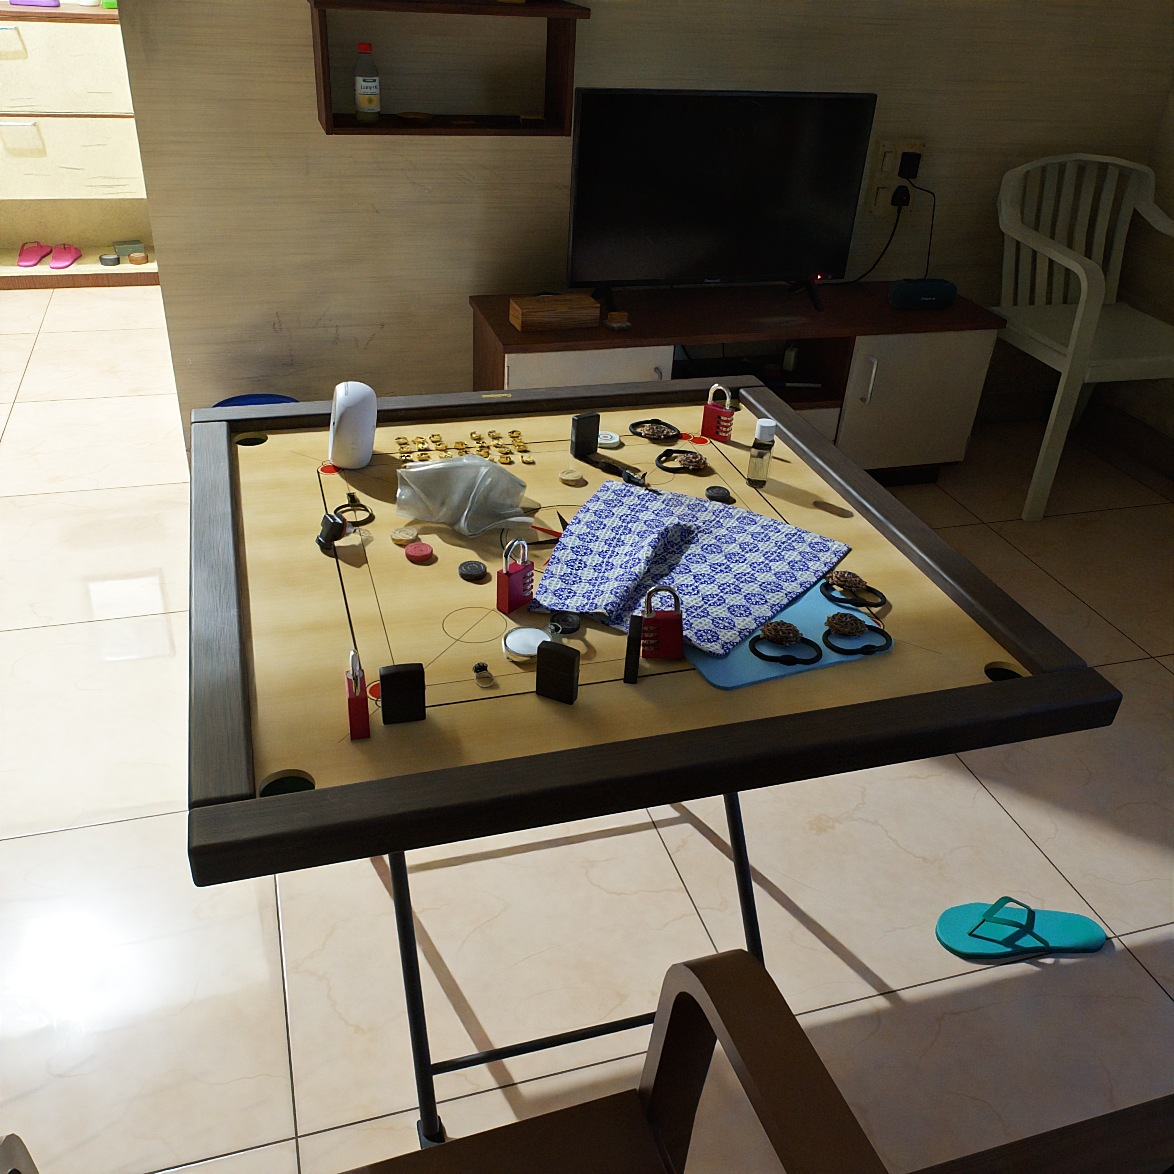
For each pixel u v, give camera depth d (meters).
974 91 2.788
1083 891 1.718
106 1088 1.345
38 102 3.630
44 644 2.121
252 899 1.611
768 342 2.927
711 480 1.397
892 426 2.775
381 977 1.506
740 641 1.077
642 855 1.731
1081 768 1.976
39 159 3.718
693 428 1.538
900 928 1.633
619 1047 1.434
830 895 1.681
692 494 1.359
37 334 3.572
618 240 2.494
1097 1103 1.403
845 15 2.589
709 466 1.432
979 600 1.142
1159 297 3.068
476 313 2.558
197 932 1.554
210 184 2.374
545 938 1.580
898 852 1.768
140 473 2.764
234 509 1.226
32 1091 1.336
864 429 2.754
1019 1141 0.908
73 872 1.636
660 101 2.358
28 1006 1.436
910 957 1.587
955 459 2.896
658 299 2.677
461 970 1.524
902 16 2.631
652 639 1.037
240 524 1.230
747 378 1.667
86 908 1.579
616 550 1.221
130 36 2.188
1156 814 1.881
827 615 1.108
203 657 0.981
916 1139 1.347
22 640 2.128
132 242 4.151
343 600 1.108
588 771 0.879
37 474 2.728
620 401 1.586
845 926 1.630
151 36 2.199
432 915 1.604
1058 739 2.045
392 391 2.748
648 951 1.570
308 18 2.264
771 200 2.554
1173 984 1.572
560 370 2.418
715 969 0.772
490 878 1.672
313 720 0.943
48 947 1.518
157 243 2.405
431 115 2.331
